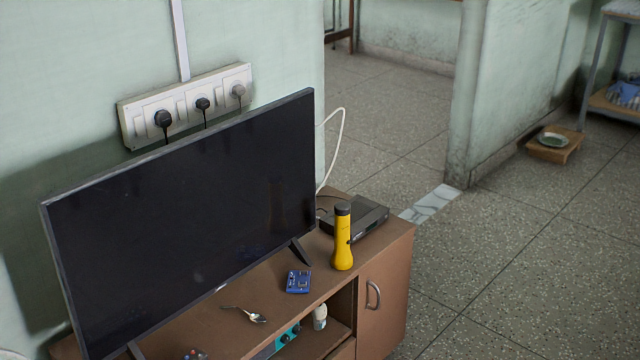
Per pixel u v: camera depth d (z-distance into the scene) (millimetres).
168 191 1267
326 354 1721
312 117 1551
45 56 1204
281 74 1741
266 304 1520
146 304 1328
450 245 2644
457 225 2778
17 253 1301
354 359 1825
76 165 1338
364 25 4835
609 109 3295
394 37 4679
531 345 2125
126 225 1213
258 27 1613
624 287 2391
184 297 1414
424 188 3070
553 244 2644
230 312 1496
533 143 3317
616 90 3330
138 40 1350
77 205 1111
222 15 1507
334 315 1818
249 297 1543
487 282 2425
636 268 2494
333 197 1965
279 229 1606
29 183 1268
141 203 1223
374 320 1840
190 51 1469
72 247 1134
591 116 3829
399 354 2093
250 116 1379
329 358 1715
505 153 3295
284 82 1762
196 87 1474
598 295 2351
